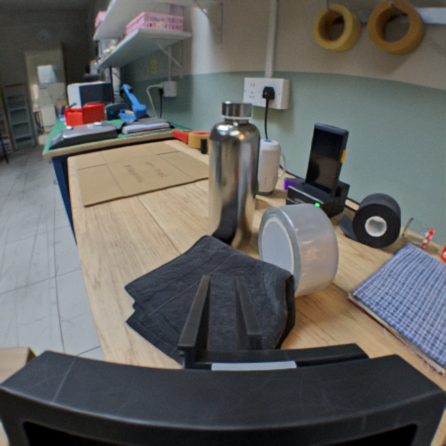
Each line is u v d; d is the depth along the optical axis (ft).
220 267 1.041
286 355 0.205
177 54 3.571
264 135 2.522
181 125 4.101
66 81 12.399
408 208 1.490
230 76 2.679
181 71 3.577
